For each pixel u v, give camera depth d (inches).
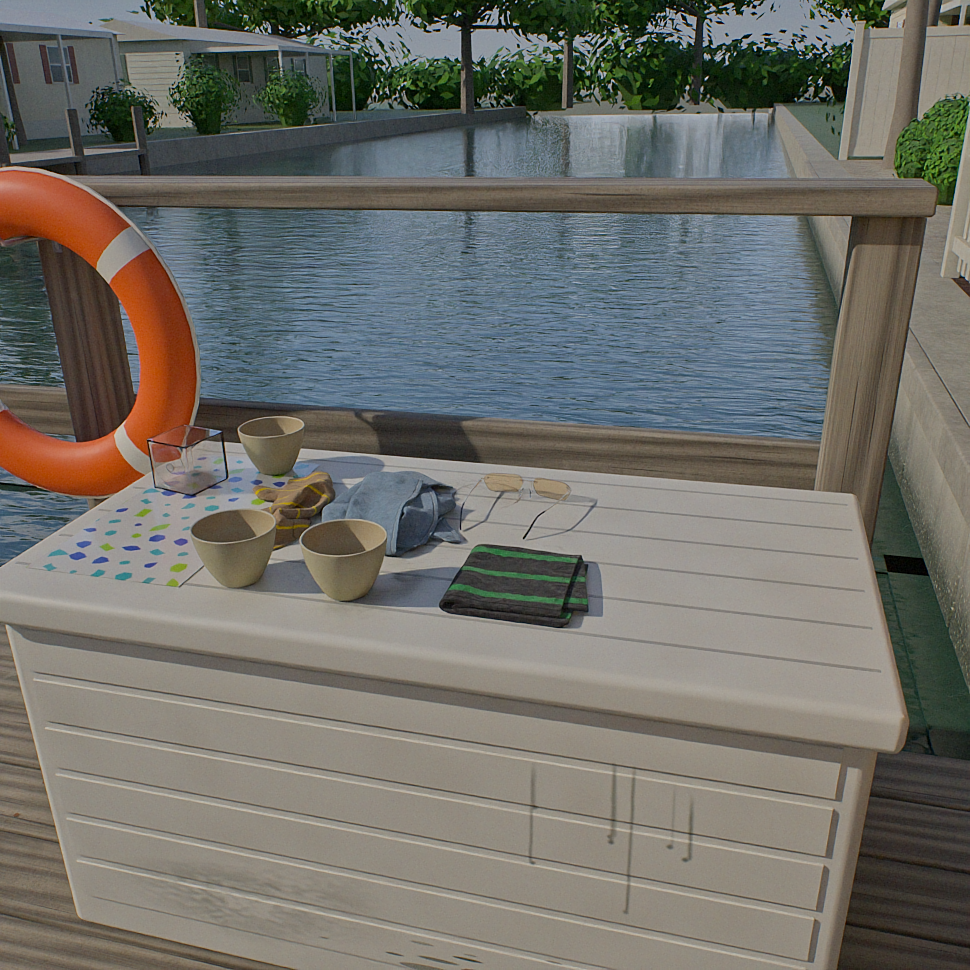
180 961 51.95
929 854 58.09
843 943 52.25
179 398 63.35
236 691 44.18
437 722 41.69
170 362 62.11
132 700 46.25
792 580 44.22
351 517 50.01
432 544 48.41
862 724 35.13
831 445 56.53
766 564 45.75
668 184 53.22
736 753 38.19
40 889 56.87
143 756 47.59
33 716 48.81
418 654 39.46
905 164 417.12
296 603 43.11
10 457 68.71
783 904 40.65
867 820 60.86
